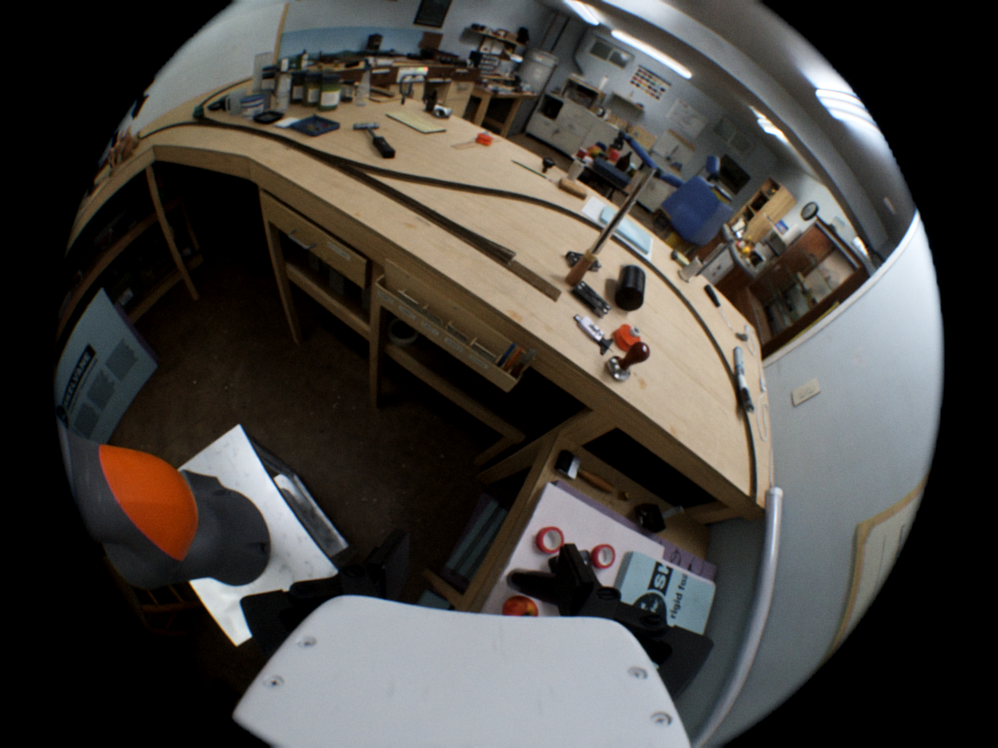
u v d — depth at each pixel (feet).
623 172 7.770
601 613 0.269
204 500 1.220
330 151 2.316
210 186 4.573
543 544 1.765
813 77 1.256
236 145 1.975
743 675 0.933
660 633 0.239
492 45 8.424
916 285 0.831
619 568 1.882
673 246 7.174
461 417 5.215
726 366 2.737
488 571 1.881
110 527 0.307
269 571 1.556
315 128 2.389
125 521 0.406
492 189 2.720
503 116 12.229
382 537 3.815
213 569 1.018
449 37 7.157
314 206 2.052
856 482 1.234
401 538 0.427
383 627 0.198
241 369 4.120
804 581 1.201
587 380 2.020
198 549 0.964
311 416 4.284
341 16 3.713
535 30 10.010
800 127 3.060
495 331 2.107
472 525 4.245
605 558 1.896
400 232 2.024
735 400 2.549
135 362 2.811
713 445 2.096
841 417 1.717
